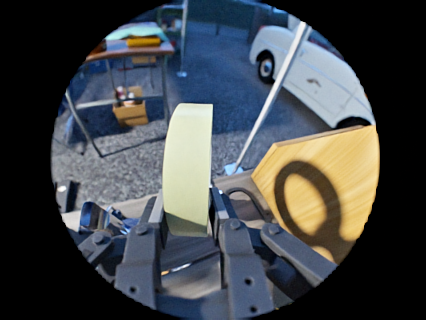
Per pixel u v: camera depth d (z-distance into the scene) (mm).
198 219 82
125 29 875
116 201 812
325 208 175
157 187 919
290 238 63
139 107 1106
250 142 831
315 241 195
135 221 179
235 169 1053
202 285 188
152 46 588
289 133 1562
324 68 1366
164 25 1765
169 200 77
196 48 3175
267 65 2177
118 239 62
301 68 1623
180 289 179
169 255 205
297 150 202
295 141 257
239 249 57
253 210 276
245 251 57
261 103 1896
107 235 57
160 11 1557
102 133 1111
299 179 208
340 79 1245
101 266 52
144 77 1828
